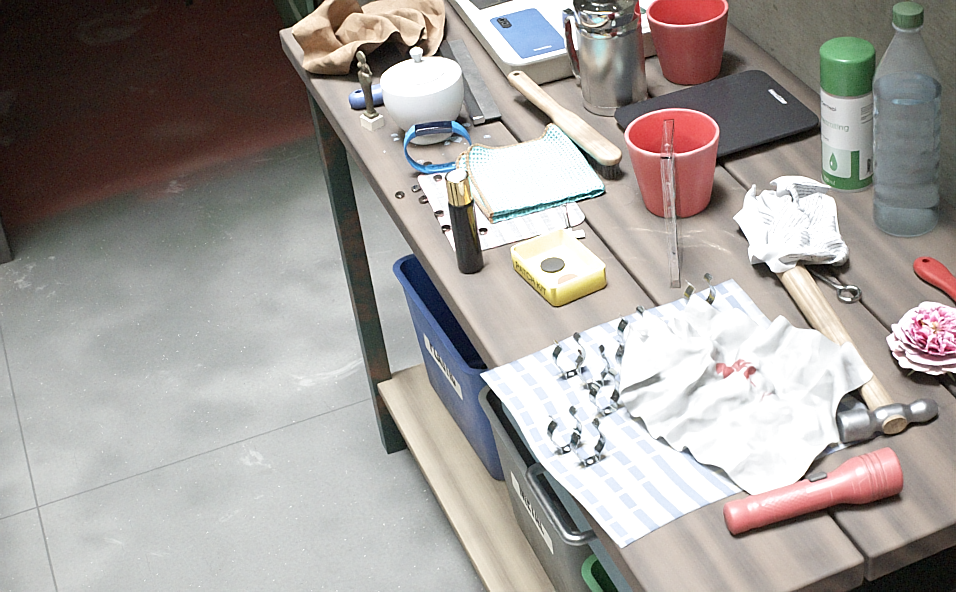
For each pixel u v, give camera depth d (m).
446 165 2.015
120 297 3.371
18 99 4.216
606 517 1.481
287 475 2.843
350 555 2.659
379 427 2.845
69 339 3.269
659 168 1.817
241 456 2.900
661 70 2.165
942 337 1.566
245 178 3.706
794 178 1.847
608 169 1.970
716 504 1.478
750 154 1.964
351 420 2.946
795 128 1.966
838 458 1.506
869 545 1.408
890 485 1.428
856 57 1.771
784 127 1.971
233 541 2.719
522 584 2.337
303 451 2.891
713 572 1.408
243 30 4.364
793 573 1.394
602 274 1.762
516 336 1.724
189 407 3.036
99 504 2.837
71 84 4.242
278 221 3.535
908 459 1.491
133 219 3.624
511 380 1.662
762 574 1.398
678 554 1.432
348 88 2.233
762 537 1.435
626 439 1.567
